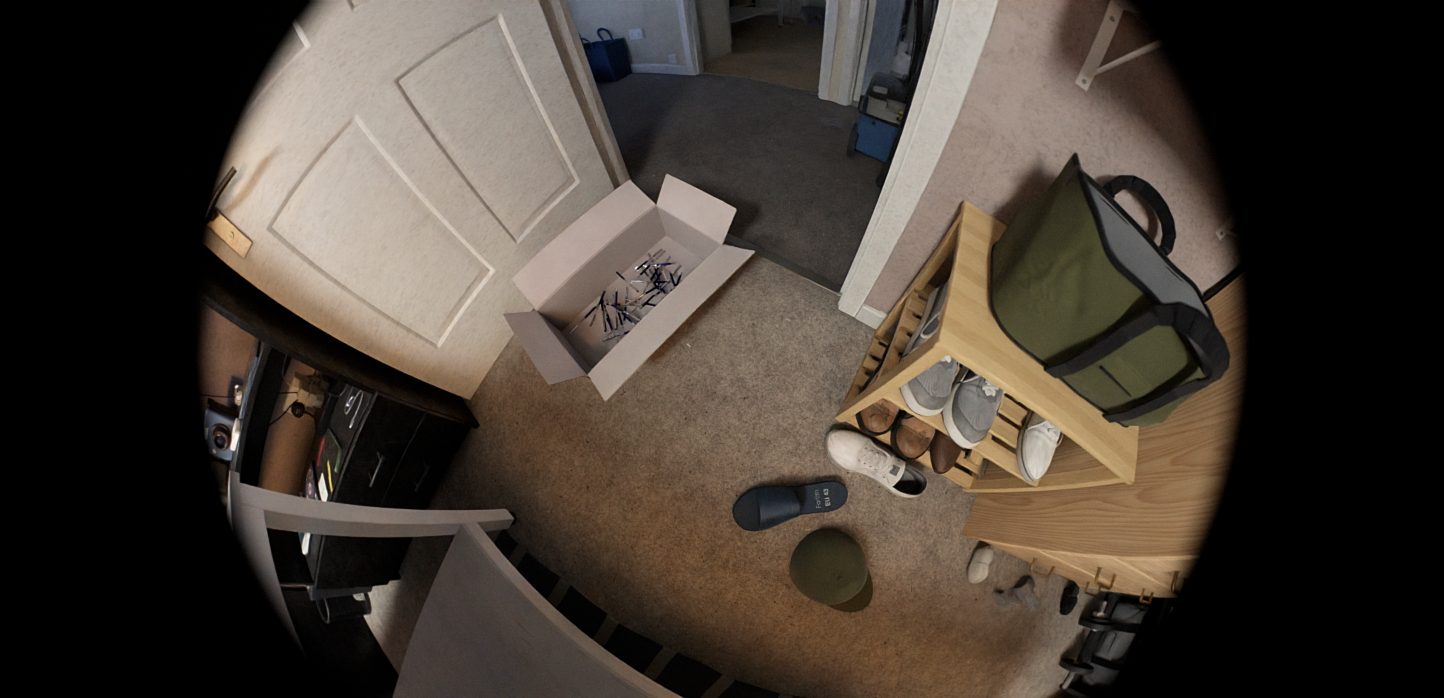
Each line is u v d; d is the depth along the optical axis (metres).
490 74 0.465
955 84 0.267
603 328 0.943
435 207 0.531
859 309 0.847
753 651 0.522
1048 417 0.247
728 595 0.601
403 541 0.567
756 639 0.539
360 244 0.380
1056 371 0.234
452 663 0.304
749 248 1.025
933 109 0.320
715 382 0.844
